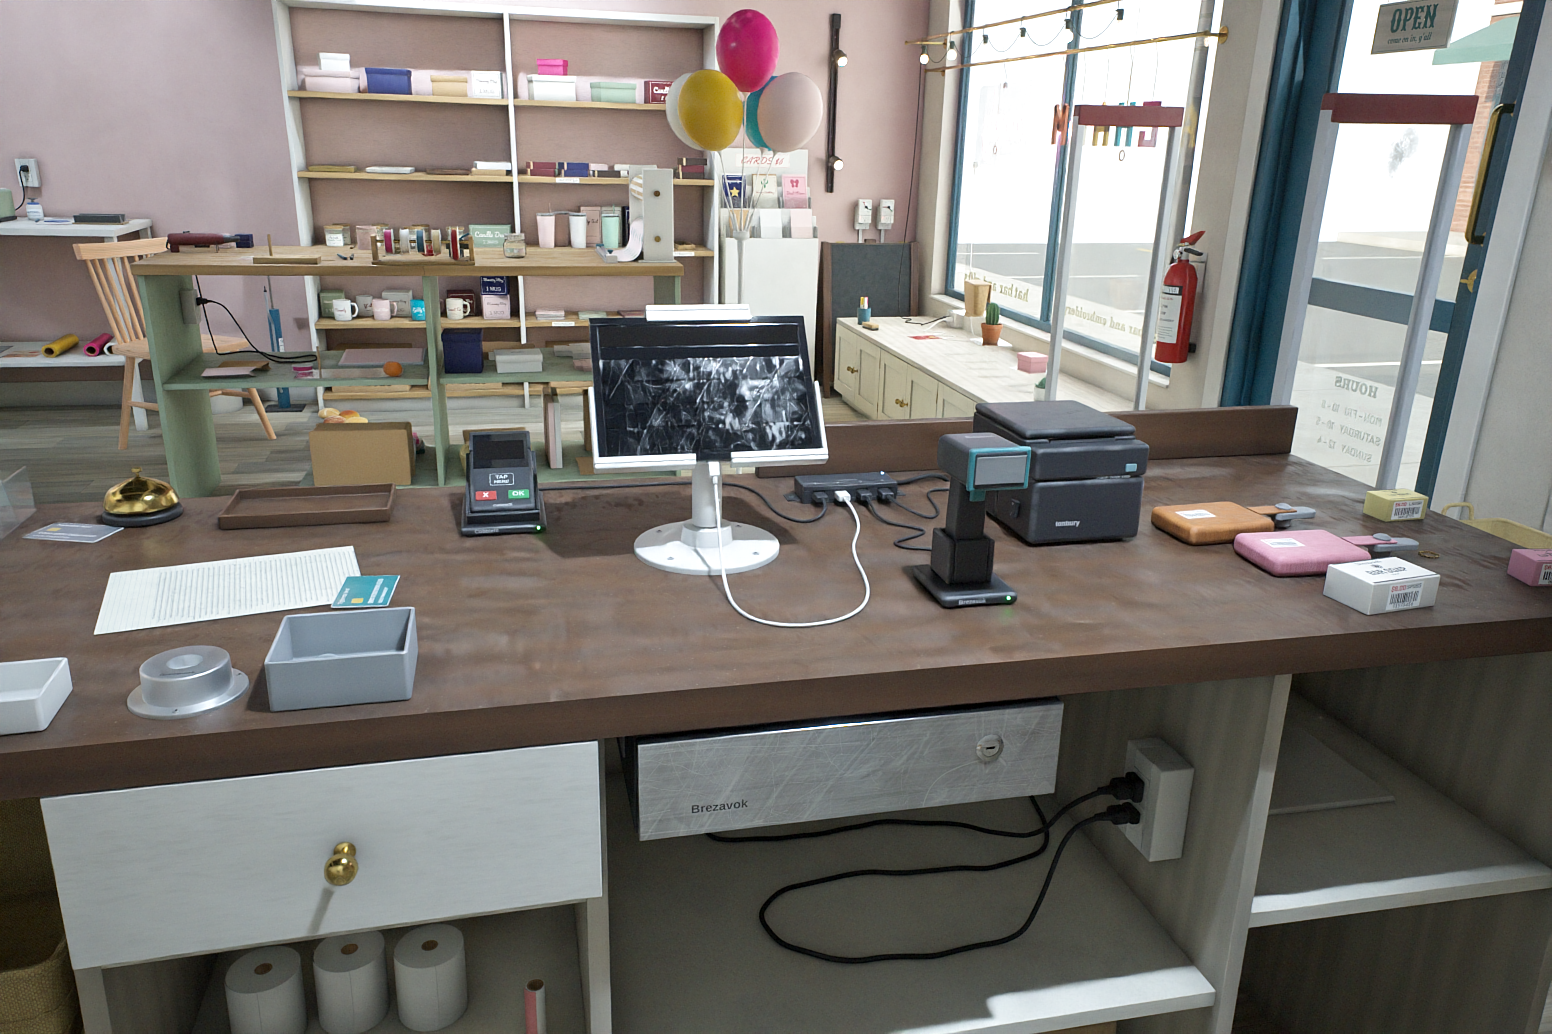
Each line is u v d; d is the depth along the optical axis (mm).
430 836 989
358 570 1248
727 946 1357
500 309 5846
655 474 4437
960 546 1201
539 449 4743
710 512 1311
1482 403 2791
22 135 5367
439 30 5604
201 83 5460
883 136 6270
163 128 5482
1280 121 3503
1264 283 3649
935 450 1669
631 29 5799
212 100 5491
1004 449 1121
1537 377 2657
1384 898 1325
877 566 1299
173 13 5350
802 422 1303
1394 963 1638
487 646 1077
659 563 1275
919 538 1393
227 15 5399
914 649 1091
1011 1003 1281
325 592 1188
